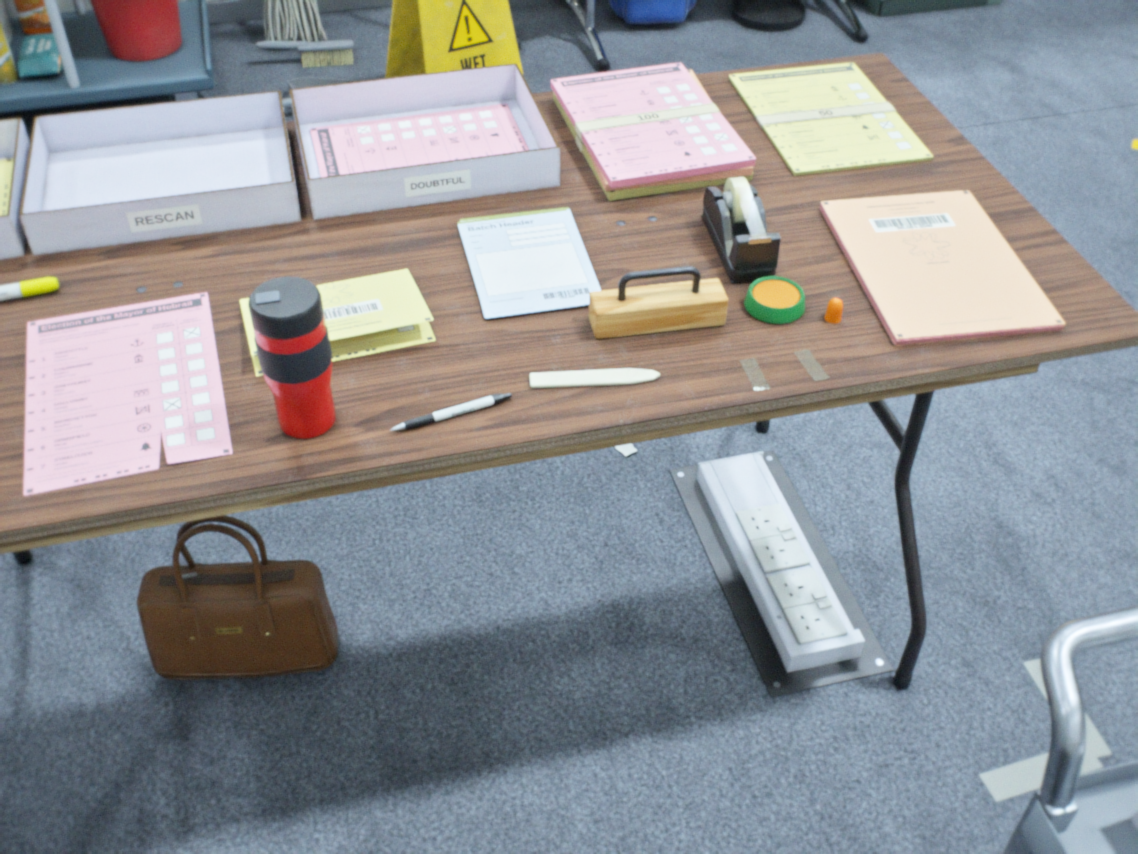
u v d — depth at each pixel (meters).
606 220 1.602
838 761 1.869
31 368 1.370
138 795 1.818
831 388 1.357
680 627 2.057
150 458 1.265
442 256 1.539
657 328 1.421
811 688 1.965
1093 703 1.950
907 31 3.762
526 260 1.524
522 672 1.986
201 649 1.889
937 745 1.891
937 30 3.769
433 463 1.276
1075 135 3.295
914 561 1.853
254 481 1.242
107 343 1.405
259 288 1.204
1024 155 3.215
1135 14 3.865
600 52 3.545
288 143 1.626
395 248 1.551
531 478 2.315
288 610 1.861
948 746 1.890
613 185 1.613
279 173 1.675
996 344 1.416
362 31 3.734
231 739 1.890
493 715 1.925
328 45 3.530
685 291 1.421
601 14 3.836
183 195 1.530
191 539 2.195
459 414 1.316
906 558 1.857
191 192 1.638
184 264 1.522
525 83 1.757
